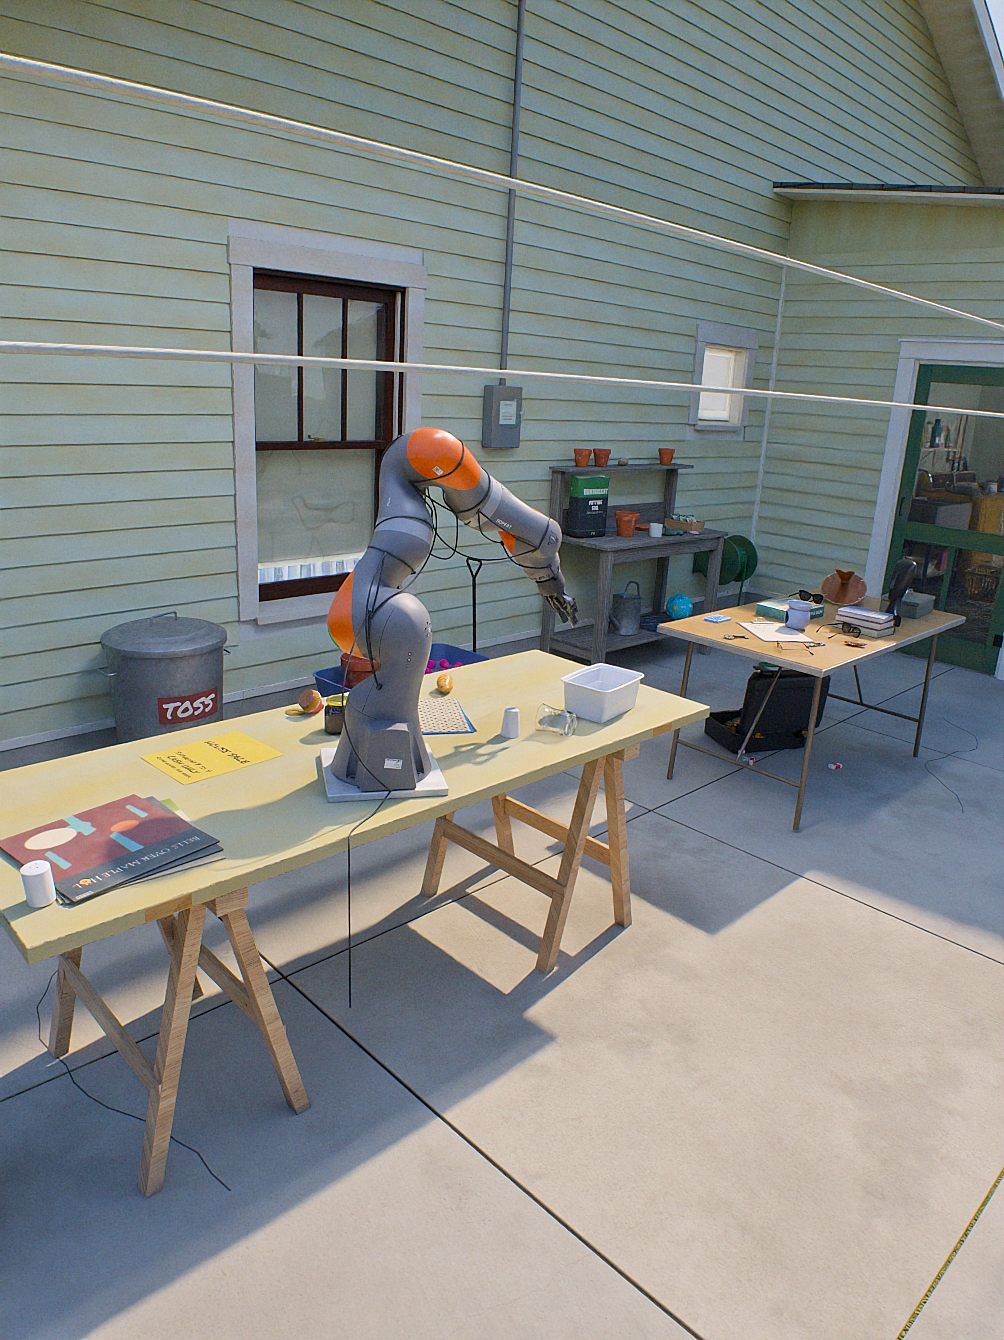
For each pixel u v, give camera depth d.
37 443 3.331
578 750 2.402
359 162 3.962
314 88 3.716
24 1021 2.337
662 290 5.619
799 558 6.870
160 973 2.576
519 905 3.039
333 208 3.937
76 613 3.600
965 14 6.903
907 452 6.148
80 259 3.274
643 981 2.673
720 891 3.189
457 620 5.106
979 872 3.398
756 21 5.618
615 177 5.086
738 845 3.528
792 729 4.389
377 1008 2.493
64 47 3.033
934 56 7.341
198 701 3.507
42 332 3.246
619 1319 1.652
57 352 0.409
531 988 2.616
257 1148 1.999
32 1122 2.015
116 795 1.998
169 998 1.796
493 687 2.864
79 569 3.570
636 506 5.910
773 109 5.970
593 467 5.350
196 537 3.887
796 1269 1.766
